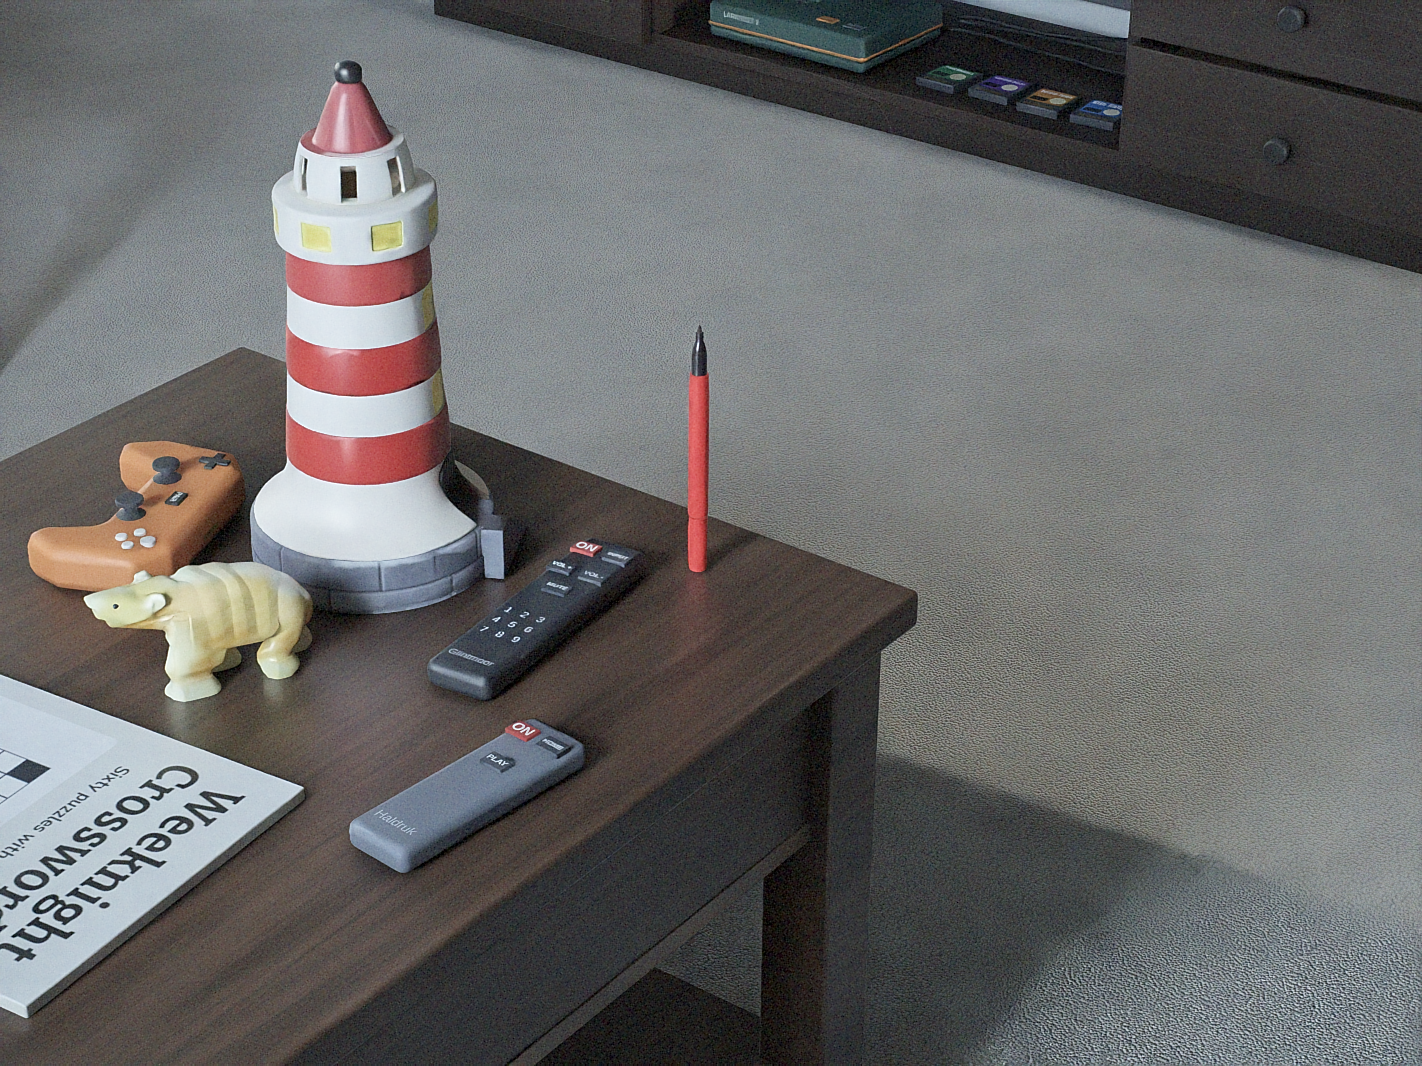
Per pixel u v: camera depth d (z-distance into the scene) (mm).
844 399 2881
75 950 1302
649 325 3038
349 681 1529
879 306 3088
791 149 3510
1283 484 2724
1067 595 2530
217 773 1434
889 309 3081
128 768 1437
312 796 1430
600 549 1625
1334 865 2164
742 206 3342
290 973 1301
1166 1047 1968
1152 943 2075
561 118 3601
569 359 2961
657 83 3721
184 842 1380
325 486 1584
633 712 1504
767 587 1624
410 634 1573
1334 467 2757
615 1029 1798
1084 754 2299
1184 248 3242
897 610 1607
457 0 3930
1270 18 3119
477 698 1509
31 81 3713
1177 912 2109
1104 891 2132
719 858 1585
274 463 1756
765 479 2724
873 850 2177
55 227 3269
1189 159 3255
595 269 3172
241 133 3545
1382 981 2036
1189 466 2756
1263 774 2275
